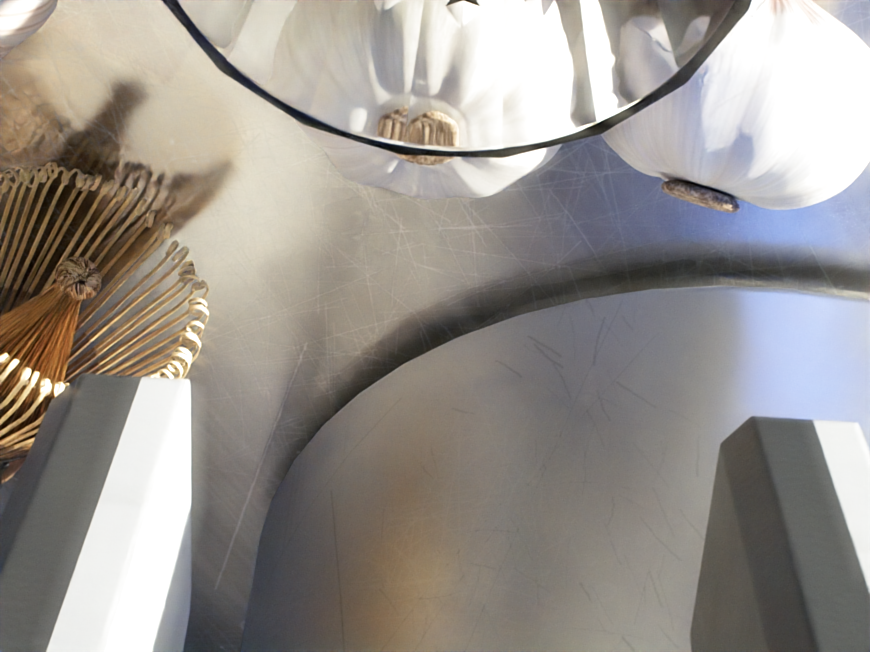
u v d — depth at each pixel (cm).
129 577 11.2
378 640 41.4
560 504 41.1
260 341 47.8
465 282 45.9
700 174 36.3
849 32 37.1
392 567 42.5
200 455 51.0
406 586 41.9
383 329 47.2
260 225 45.1
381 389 47.0
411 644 40.6
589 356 43.7
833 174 36.6
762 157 35.6
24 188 44.0
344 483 45.9
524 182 43.6
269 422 49.9
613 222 44.3
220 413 49.8
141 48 41.7
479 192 36.9
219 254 45.8
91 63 42.0
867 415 42.0
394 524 43.4
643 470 41.1
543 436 42.6
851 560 11.8
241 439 50.4
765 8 36.0
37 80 42.5
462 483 42.8
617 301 44.7
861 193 43.1
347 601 43.1
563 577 39.8
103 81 42.4
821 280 45.1
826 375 42.6
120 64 42.0
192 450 50.9
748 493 12.7
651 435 41.7
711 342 43.3
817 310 43.9
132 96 42.6
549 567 40.1
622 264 45.1
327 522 45.7
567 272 45.4
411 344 47.5
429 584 41.4
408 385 46.2
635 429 41.9
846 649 10.9
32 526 11.5
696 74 35.2
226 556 53.9
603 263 45.2
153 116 43.0
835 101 35.4
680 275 45.3
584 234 44.6
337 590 43.6
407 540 42.8
